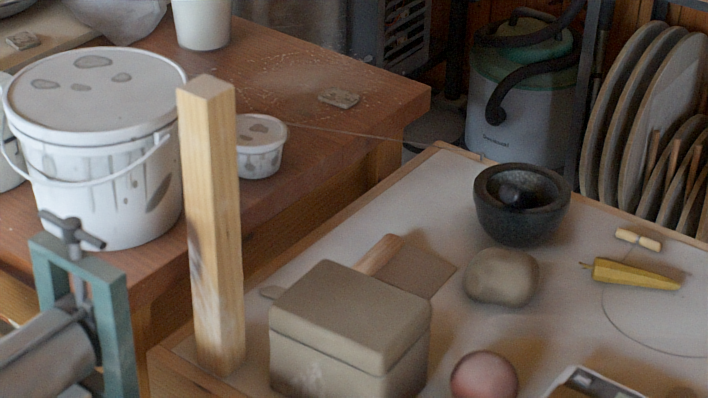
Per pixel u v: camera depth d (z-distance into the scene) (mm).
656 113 2689
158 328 1553
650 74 2714
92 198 1387
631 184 2726
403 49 3052
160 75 1446
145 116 1358
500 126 2961
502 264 1479
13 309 1618
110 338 1141
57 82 1426
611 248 1619
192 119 1191
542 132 2944
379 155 1831
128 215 1417
